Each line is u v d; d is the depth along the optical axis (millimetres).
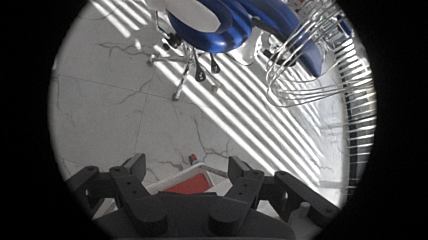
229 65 1367
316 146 1531
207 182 822
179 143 1061
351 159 1769
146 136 996
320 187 1427
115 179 64
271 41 1679
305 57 1047
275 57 1073
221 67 1332
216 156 1125
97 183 74
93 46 989
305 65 1094
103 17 1067
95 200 71
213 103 1222
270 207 254
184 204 62
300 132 1479
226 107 1252
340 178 1612
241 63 1408
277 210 83
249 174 97
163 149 1014
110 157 875
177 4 334
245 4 913
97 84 949
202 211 58
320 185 1433
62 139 764
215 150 1134
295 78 1658
